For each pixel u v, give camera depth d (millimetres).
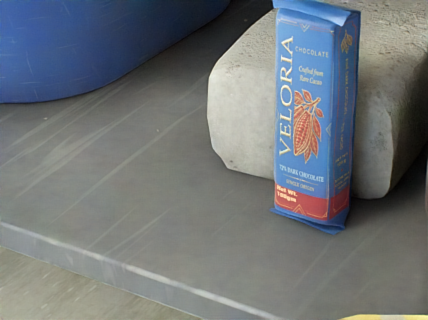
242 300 463
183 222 520
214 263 488
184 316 707
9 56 614
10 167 572
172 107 634
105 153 584
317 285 472
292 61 473
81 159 579
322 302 461
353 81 480
